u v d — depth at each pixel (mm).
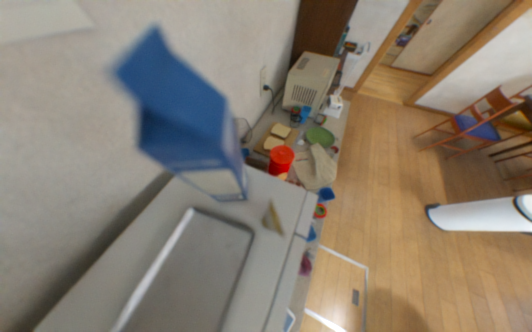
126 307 181
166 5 215
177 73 84
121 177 256
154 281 205
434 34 2559
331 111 892
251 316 191
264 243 237
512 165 1843
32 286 204
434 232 1376
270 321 190
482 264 1249
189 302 194
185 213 242
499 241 1353
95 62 174
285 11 585
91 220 240
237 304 196
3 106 133
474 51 1691
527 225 928
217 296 198
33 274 200
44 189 178
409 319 1049
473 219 1146
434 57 2789
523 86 1763
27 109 145
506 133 2166
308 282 443
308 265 400
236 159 147
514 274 1218
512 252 1307
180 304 193
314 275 1168
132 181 278
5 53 125
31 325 222
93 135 199
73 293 197
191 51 282
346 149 1891
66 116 170
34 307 216
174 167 116
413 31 4554
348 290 1125
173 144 90
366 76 2341
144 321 183
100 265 214
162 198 271
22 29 127
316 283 1141
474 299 1121
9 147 144
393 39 1877
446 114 2326
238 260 221
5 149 143
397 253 1271
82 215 225
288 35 723
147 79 65
